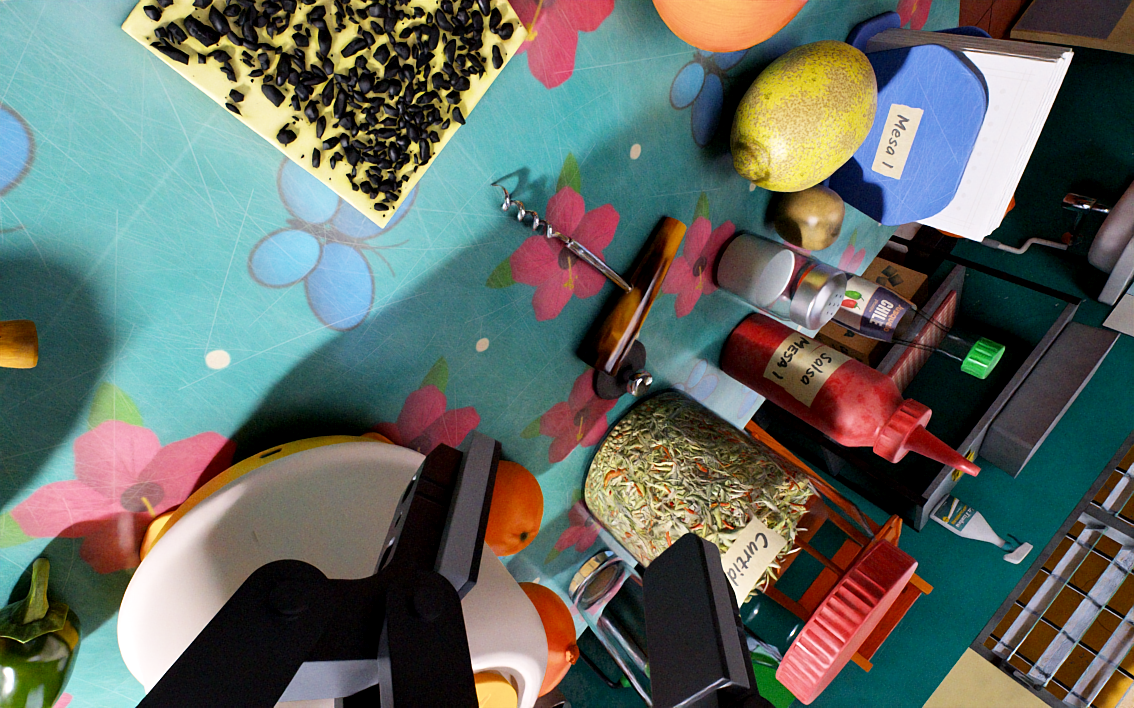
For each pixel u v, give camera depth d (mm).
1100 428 1873
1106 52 2380
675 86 307
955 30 374
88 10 154
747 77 339
